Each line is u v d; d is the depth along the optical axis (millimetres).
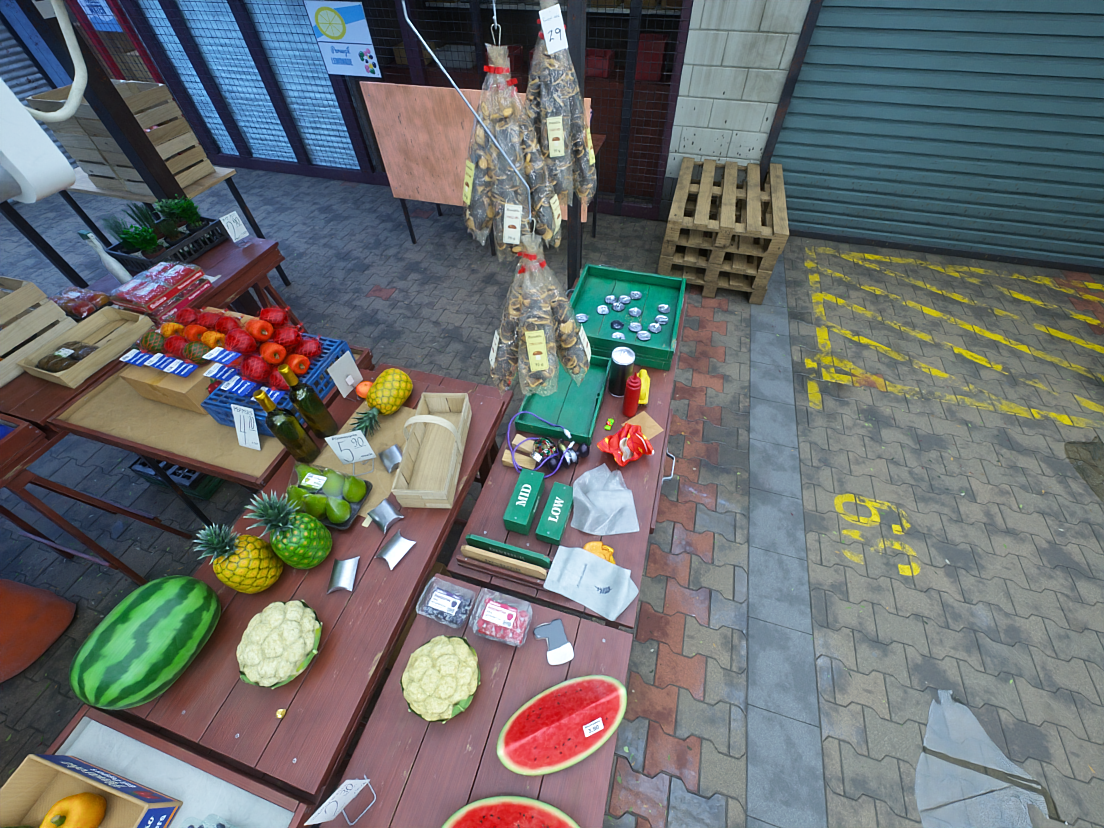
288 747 930
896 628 1875
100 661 869
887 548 2098
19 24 4383
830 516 2208
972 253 3644
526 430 1570
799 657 1810
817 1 2787
